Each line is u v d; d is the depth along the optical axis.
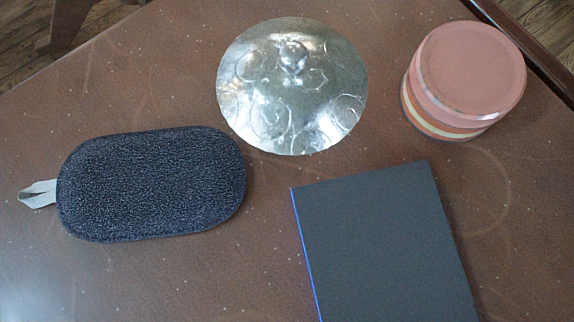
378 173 0.320
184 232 0.312
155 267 0.314
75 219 0.310
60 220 0.315
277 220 0.324
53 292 0.309
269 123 0.215
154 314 0.305
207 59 0.359
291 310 0.307
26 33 1.194
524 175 0.335
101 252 0.316
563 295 0.311
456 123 0.305
